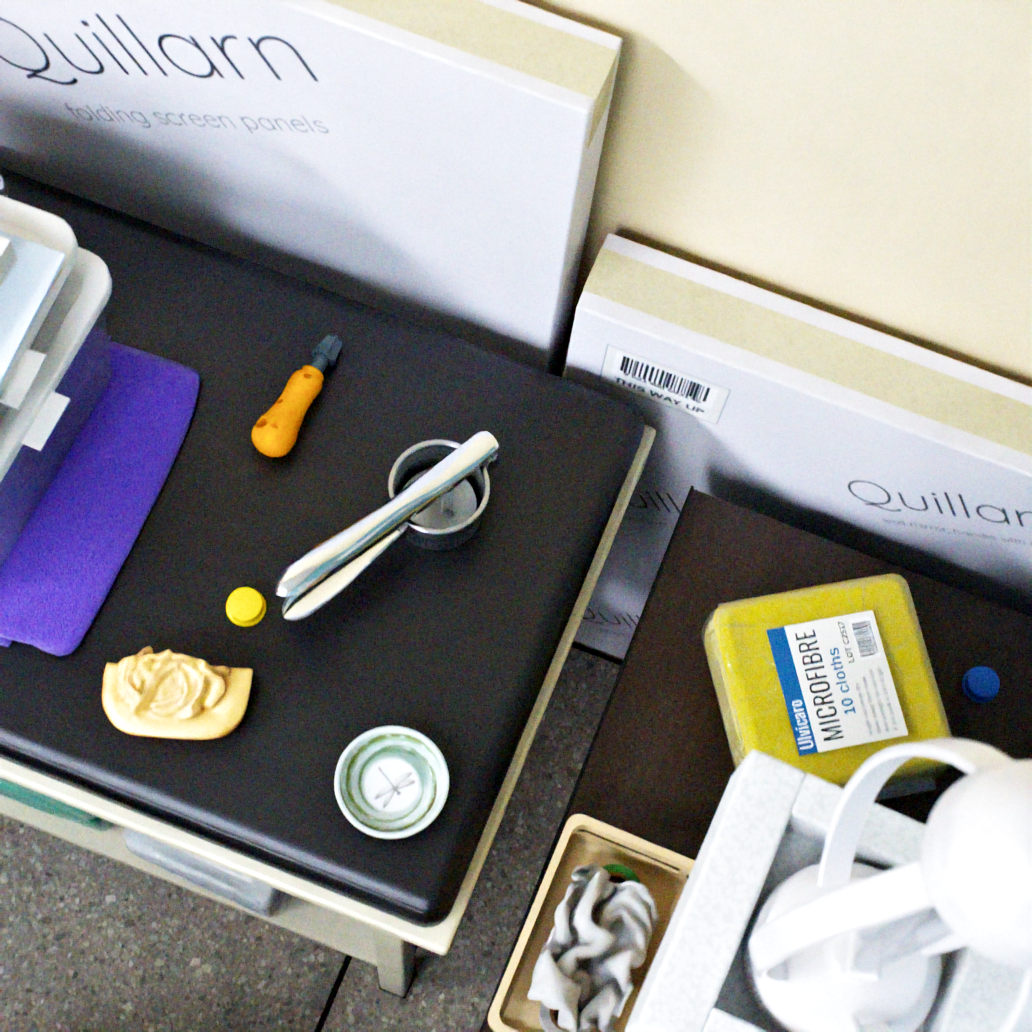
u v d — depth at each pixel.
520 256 1.589
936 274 1.540
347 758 1.514
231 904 2.172
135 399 1.625
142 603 1.571
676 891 1.608
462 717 1.553
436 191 1.540
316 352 1.646
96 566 1.570
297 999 2.302
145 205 1.778
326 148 1.544
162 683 1.501
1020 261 1.477
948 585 1.855
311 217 1.669
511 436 1.648
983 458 1.583
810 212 1.526
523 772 2.423
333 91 1.456
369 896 1.505
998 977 1.162
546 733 2.444
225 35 1.441
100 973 2.298
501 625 1.584
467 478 1.624
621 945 1.557
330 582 1.553
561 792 2.417
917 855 1.187
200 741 1.532
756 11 1.319
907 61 1.306
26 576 1.560
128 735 1.530
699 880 1.174
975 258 1.497
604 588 2.253
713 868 1.176
